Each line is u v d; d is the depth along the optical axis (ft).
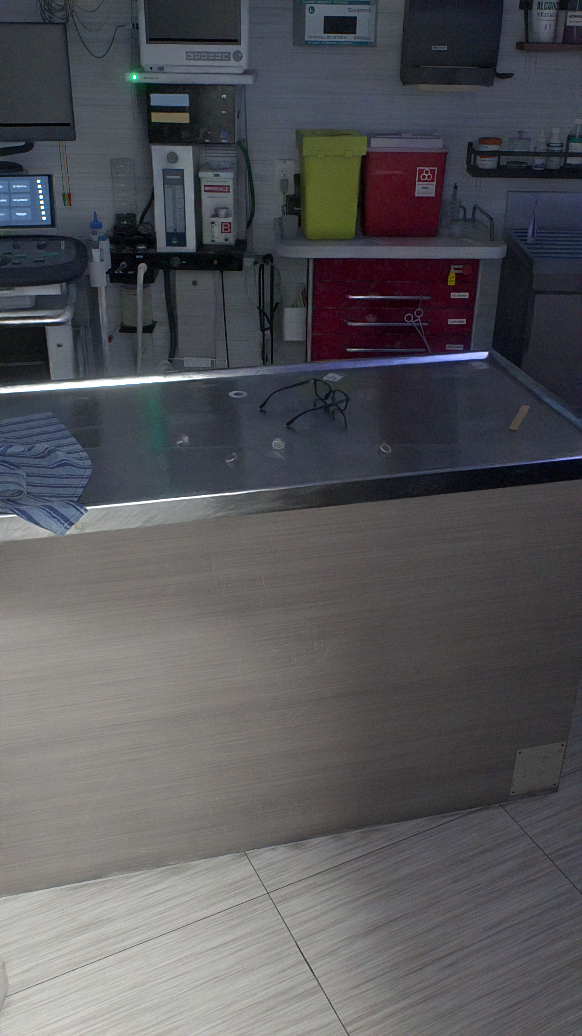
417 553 6.000
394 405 6.805
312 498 5.605
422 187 10.302
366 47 10.825
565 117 11.153
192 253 10.442
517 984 5.971
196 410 6.647
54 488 5.536
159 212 10.280
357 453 6.061
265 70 10.948
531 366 10.809
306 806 6.799
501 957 6.139
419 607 6.208
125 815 6.406
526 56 10.852
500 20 9.991
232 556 5.665
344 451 6.084
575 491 6.087
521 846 6.956
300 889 6.587
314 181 10.040
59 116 9.557
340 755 6.649
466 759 6.990
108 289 12.174
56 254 9.347
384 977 6.000
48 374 11.208
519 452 6.120
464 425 6.500
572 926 6.355
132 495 5.494
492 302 12.204
